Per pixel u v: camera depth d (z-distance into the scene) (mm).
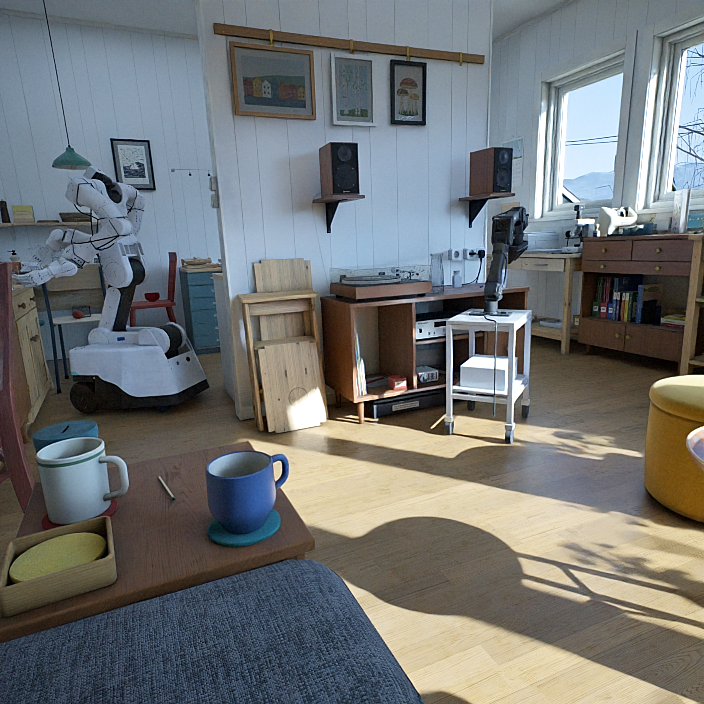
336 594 511
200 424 2736
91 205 2655
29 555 615
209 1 2364
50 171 4256
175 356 3056
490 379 2373
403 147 2867
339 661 424
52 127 4210
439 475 2045
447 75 2894
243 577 535
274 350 2563
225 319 3017
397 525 1705
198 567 616
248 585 517
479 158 2875
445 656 1178
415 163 2913
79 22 4146
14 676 420
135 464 913
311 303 2675
